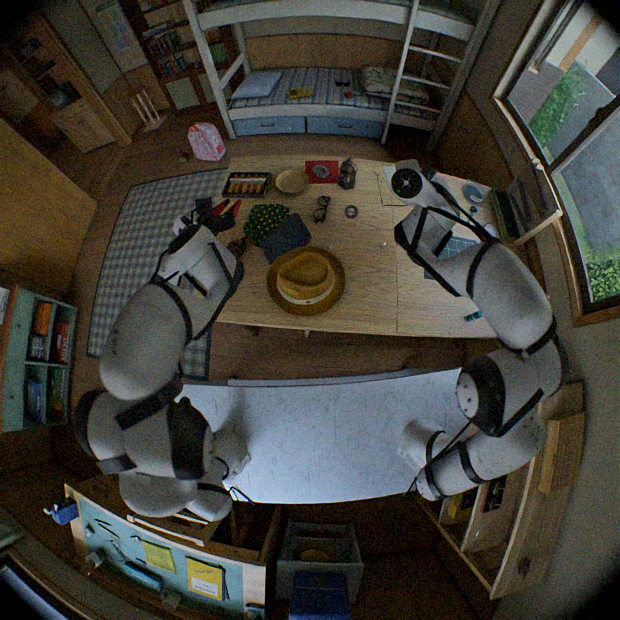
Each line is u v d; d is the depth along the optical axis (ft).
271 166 3.544
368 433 2.569
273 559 3.226
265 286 3.072
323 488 2.414
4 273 3.361
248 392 2.722
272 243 3.047
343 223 3.248
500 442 0.864
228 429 2.617
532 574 1.126
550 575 1.016
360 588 2.807
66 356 5.084
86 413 0.695
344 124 6.272
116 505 2.524
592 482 1.164
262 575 2.077
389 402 2.645
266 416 2.652
